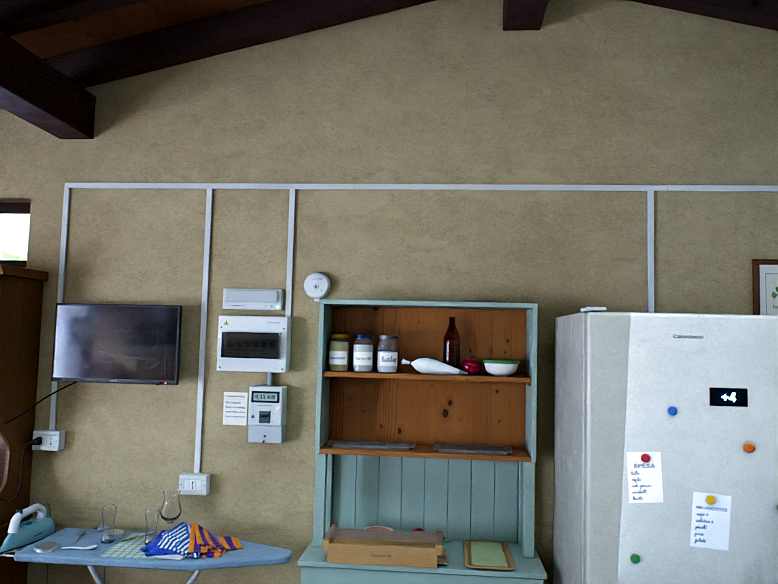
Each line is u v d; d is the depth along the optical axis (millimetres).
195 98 2892
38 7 2332
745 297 2629
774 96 2680
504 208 2739
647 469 1930
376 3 2748
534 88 2766
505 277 2717
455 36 2813
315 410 2742
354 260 2777
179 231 2852
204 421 2780
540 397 2668
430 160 2782
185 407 2791
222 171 2856
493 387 2675
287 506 2722
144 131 2901
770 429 1910
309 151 2828
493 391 2674
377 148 2805
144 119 2905
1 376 2618
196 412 2785
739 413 1921
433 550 2301
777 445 1905
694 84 2711
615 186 2694
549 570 2614
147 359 2701
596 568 1922
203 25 2806
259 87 2871
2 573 2631
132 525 2772
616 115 2728
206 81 2893
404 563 2306
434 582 2306
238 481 2748
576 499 2091
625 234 2689
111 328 2724
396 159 2794
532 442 2459
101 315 2732
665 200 2686
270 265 2807
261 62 2879
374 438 2701
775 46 2694
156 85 2913
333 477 2716
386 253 2767
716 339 1942
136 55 2822
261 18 2786
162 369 2692
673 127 2704
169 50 2811
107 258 2870
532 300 2701
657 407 1942
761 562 1885
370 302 2551
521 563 2373
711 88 2704
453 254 2743
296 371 2762
